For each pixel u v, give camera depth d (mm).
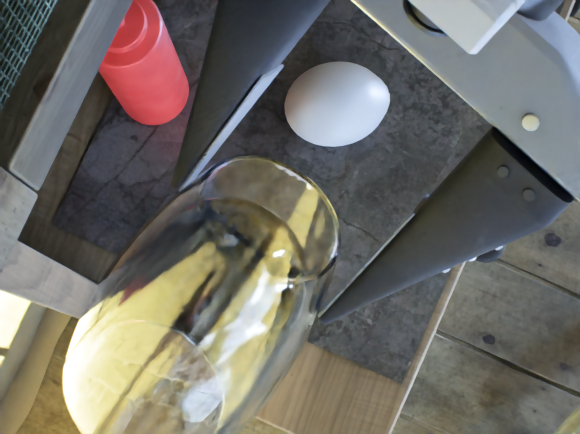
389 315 870
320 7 405
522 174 385
